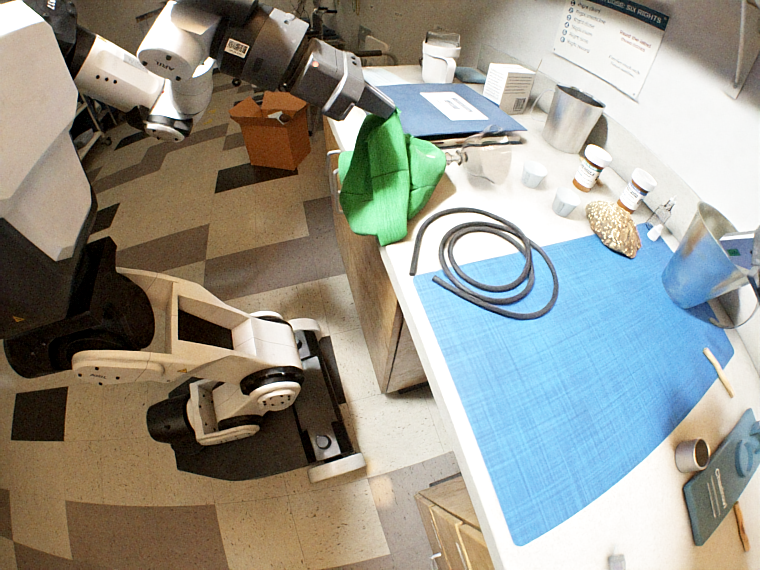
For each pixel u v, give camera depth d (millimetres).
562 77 587
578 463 219
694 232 264
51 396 951
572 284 341
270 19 205
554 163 514
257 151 1873
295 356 596
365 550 783
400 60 1524
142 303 372
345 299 1367
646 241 399
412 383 1017
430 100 565
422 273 347
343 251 1206
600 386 263
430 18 1060
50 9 122
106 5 1972
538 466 222
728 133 247
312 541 794
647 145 434
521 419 249
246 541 768
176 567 654
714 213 270
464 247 372
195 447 800
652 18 280
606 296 331
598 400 255
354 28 2198
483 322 310
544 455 228
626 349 287
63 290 192
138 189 1894
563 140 527
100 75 246
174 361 354
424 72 696
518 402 259
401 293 342
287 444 854
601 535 174
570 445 231
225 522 800
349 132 538
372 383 1148
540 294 332
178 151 2192
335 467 796
